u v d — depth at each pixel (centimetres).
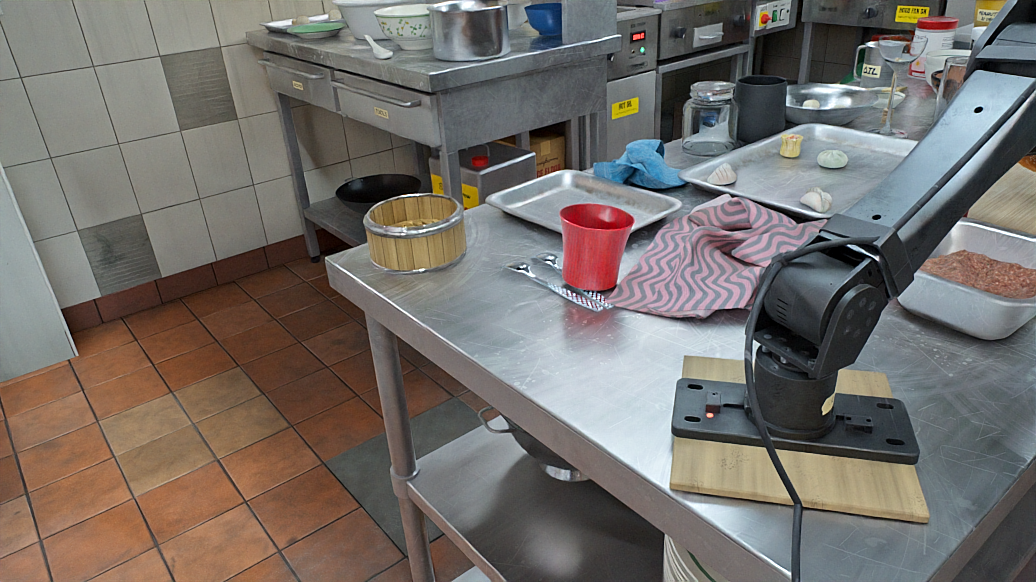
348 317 255.0
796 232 89.0
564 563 98.5
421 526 120.6
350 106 216.1
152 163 252.9
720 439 59.8
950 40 165.2
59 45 224.8
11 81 220.3
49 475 189.1
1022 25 58.4
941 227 55.5
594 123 217.4
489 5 192.9
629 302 83.1
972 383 66.7
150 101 246.0
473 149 223.8
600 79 210.8
